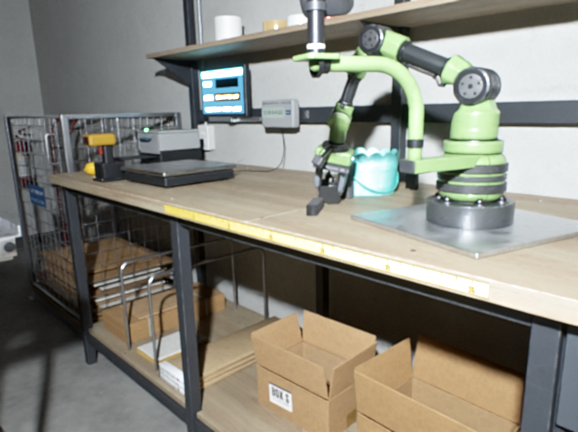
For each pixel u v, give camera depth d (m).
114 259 2.765
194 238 2.578
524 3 1.208
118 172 1.800
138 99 2.941
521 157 1.378
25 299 3.054
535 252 0.826
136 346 2.031
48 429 1.787
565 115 1.240
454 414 1.360
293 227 1.037
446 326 1.655
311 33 0.761
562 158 1.301
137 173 1.704
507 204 0.952
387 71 0.819
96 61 3.270
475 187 0.942
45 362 2.272
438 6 1.222
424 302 1.703
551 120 1.266
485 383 1.284
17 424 1.820
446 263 0.778
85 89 3.482
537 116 1.289
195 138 2.172
